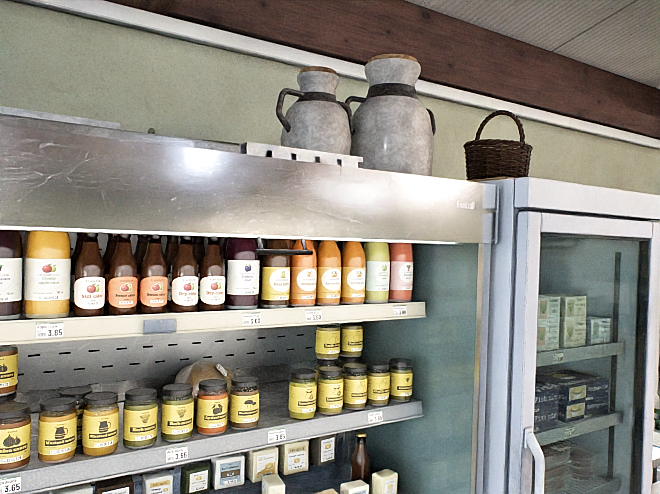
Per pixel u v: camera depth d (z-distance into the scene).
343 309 1.521
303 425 1.461
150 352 1.647
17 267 1.114
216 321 1.317
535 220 1.473
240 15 1.914
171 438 1.289
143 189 0.989
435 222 1.383
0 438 1.096
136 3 1.736
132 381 1.620
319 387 1.541
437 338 1.729
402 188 1.321
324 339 1.668
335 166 1.214
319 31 2.091
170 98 1.859
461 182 1.429
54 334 1.125
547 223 1.502
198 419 1.351
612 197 1.672
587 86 3.047
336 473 1.892
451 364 1.677
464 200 1.437
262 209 1.119
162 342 1.665
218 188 1.066
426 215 1.365
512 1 2.407
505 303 1.512
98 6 1.692
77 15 1.695
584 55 2.944
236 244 1.374
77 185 0.929
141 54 1.803
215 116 1.947
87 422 1.195
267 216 1.126
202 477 1.563
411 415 1.664
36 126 0.932
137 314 1.255
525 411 1.471
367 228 1.266
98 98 1.735
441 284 1.655
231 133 1.982
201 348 1.733
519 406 1.471
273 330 1.871
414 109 1.516
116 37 1.759
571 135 3.095
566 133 3.069
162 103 1.844
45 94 1.653
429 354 1.758
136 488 1.635
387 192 1.296
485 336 1.522
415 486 1.801
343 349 1.723
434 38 2.414
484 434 1.565
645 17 2.647
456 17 2.477
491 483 1.541
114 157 0.960
